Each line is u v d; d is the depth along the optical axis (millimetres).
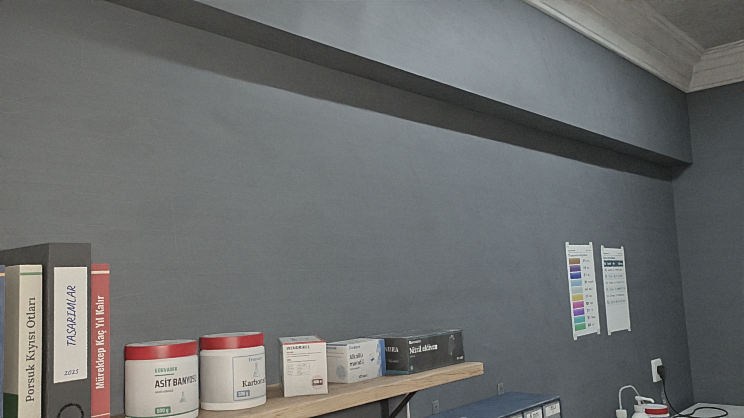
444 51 1616
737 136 2939
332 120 1435
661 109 2796
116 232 1042
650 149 2646
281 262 1287
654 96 2746
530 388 1946
